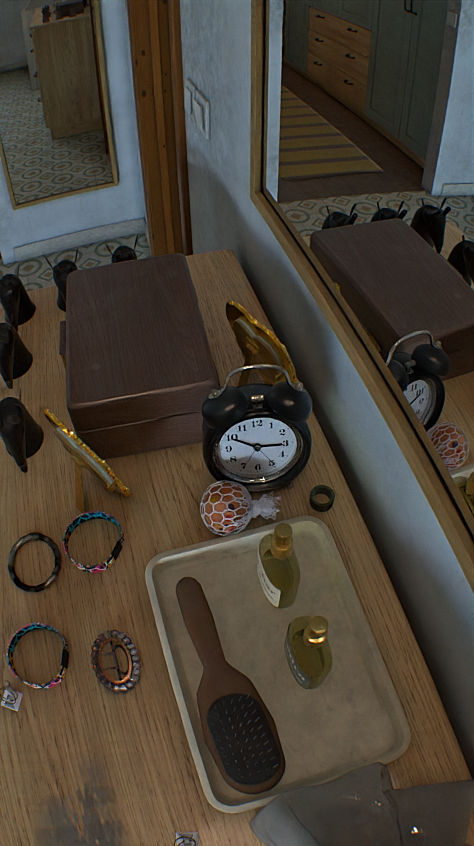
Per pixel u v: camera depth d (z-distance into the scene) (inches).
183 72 41.29
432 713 19.05
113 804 16.95
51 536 24.08
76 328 26.54
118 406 23.92
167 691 19.94
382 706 19.29
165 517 24.76
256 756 17.49
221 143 35.49
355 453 25.70
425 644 21.71
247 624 21.64
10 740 18.24
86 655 20.75
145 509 25.01
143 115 74.35
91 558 23.47
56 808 16.64
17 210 91.87
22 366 30.04
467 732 18.62
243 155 31.34
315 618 17.14
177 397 24.33
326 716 19.19
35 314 33.41
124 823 16.48
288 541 19.25
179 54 40.10
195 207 50.11
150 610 22.06
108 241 102.47
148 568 22.39
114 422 24.64
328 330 25.50
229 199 37.22
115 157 90.43
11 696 19.40
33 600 22.14
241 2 23.73
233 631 21.45
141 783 17.56
